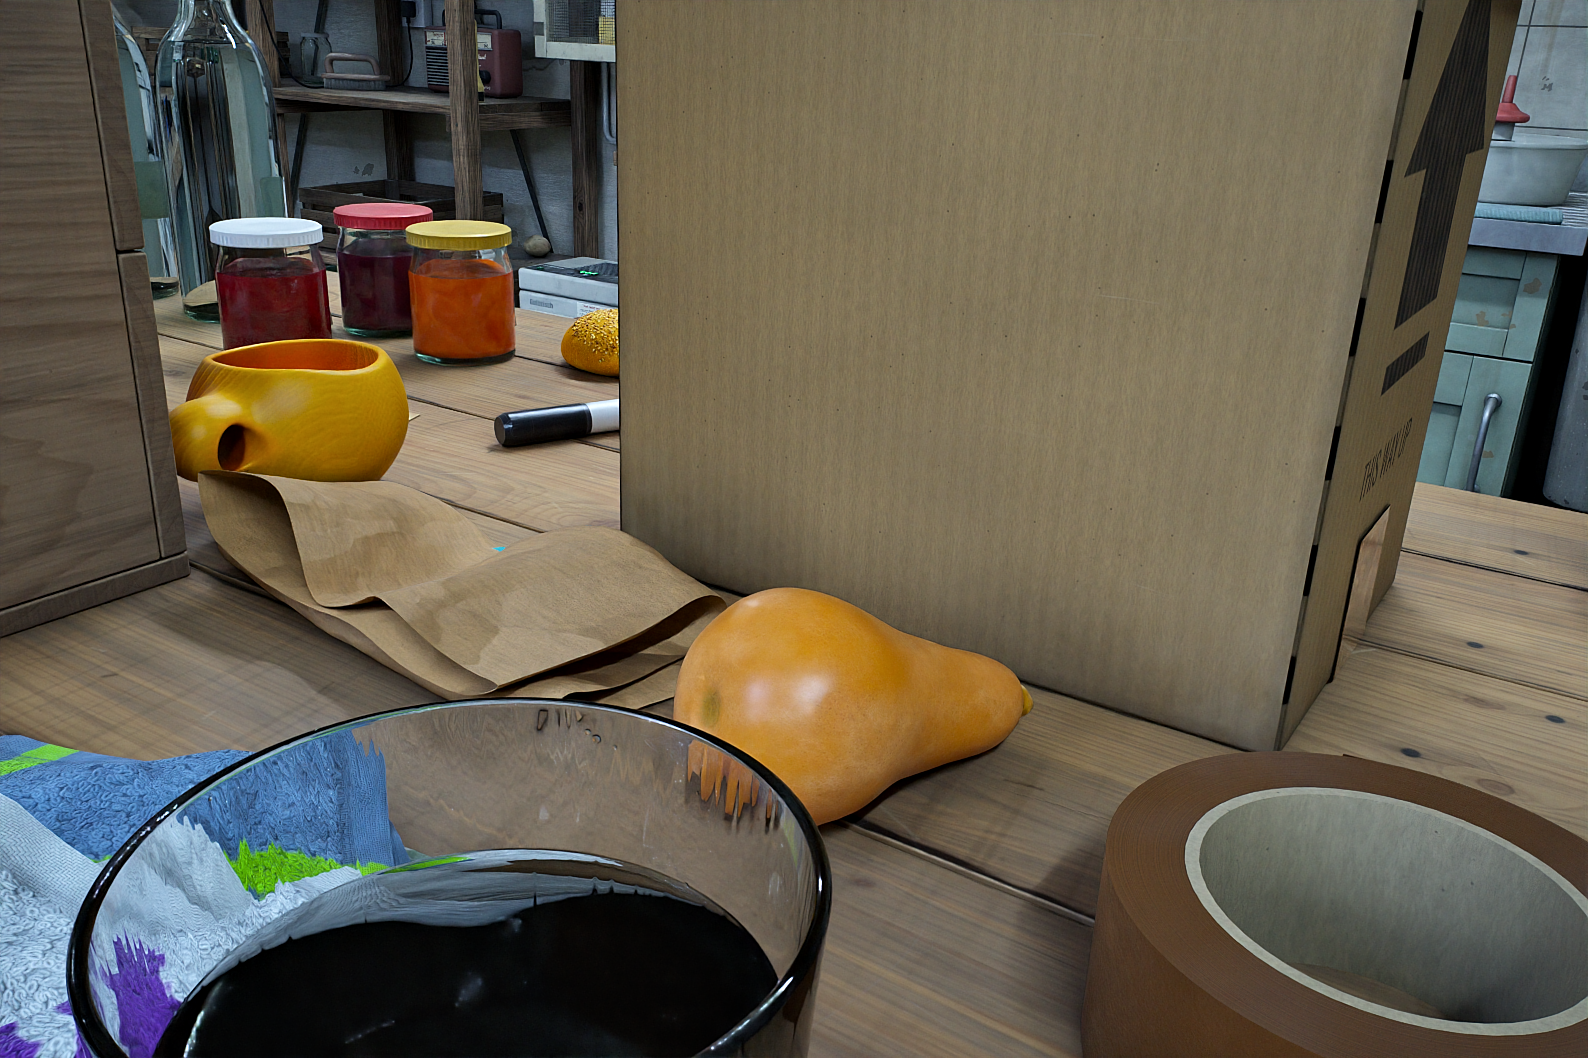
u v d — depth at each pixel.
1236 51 0.367
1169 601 0.424
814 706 0.338
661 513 0.538
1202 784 0.314
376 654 0.452
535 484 0.643
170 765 0.293
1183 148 0.382
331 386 0.559
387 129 3.581
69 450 0.475
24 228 0.445
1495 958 0.300
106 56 0.454
